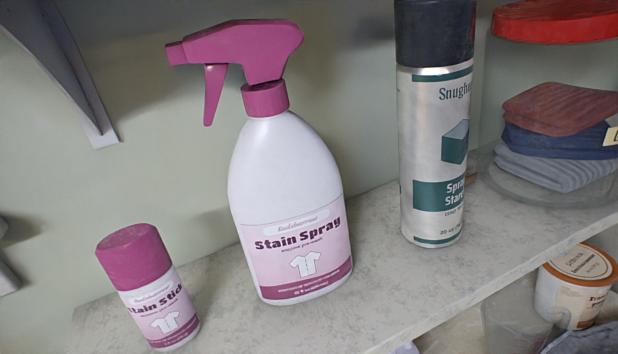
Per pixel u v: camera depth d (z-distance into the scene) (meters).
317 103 0.411
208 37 0.237
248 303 0.359
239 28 0.240
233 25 0.239
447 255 0.375
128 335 0.345
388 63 0.429
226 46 0.243
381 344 0.303
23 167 0.316
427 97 0.304
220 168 0.394
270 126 0.273
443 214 0.362
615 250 0.743
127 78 0.322
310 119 0.416
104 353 0.331
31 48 0.217
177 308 0.310
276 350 0.311
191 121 0.361
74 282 0.377
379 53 0.419
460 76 0.296
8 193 0.320
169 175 0.374
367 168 0.482
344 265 0.351
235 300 0.364
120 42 0.309
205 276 0.400
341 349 0.303
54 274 0.365
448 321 0.689
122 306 0.378
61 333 0.395
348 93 0.423
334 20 0.381
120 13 0.300
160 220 0.390
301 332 0.322
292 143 0.279
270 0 0.346
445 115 0.310
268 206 0.291
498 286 0.347
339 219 0.325
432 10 0.270
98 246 0.269
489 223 0.406
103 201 0.357
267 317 0.341
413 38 0.287
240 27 0.240
